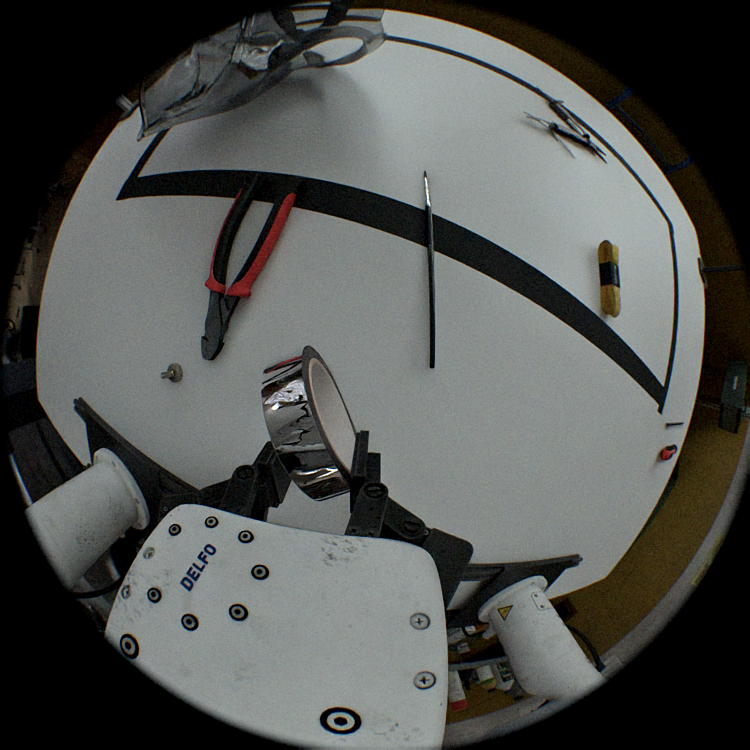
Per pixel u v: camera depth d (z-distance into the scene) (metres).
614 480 0.261
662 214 0.201
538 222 0.198
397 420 0.216
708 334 0.787
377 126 0.173
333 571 0.053
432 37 0.127
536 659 0.107
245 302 0.193
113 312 0.177
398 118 0.172
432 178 0.187
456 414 0.219
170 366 0.187
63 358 0.169
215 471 0.213
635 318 0.223
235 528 0.061
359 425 0.215
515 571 0.233
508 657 0.142
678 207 0.199
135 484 0.179
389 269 0.198
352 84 0.156
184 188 0.165
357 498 0.092
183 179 0.162
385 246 0.195
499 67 0.147
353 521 0.081
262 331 0.198
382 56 0.143
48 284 0.135
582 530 0.271
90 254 0.154
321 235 0.190
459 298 0.205
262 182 0.167
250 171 0.172
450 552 0.075
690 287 0.231
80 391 0.182
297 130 0.167
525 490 0.240
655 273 0.217
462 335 0.210
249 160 0.169
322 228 0.189
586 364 0.224
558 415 0.229
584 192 0.193
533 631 0.152
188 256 0.180
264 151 0.169
